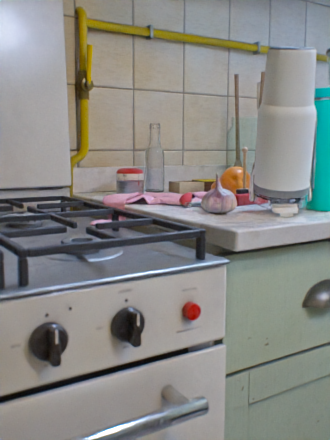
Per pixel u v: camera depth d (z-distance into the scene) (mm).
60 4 1063
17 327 512
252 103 1457
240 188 1028
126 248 722
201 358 647
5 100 1011
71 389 550
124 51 1217
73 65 1151
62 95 1075
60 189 1101
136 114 1254
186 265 622
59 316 536
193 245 761
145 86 1259
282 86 754
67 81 1148
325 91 846
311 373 840
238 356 743
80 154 1157
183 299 624
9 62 1011
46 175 1064
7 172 1019
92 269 599
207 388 658
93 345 563
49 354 513
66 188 1108
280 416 822
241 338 742
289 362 807
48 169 1066
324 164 861
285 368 803
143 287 590
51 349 508
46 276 566
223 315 664
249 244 688
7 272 583
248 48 1392
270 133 779
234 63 1404
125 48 1217
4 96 1009
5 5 1002
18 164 1031
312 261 808
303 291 805
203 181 1243
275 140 778
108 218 988
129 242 590
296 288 795
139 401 601
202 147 1378
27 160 1041
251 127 1465
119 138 1236
